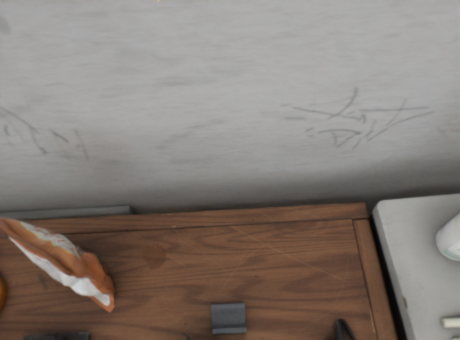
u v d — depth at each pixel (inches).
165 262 22.15
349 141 23.22
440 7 15.29
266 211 23.66
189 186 26.95
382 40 16.58
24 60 16.37
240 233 22.98
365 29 16.01
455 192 30.40
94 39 15.64
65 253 16.39
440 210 22.41
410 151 24.63
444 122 22.09
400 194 30.12
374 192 29.53
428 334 19.21
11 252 22.43
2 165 23.25
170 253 22.40
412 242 21.48
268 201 29.81
